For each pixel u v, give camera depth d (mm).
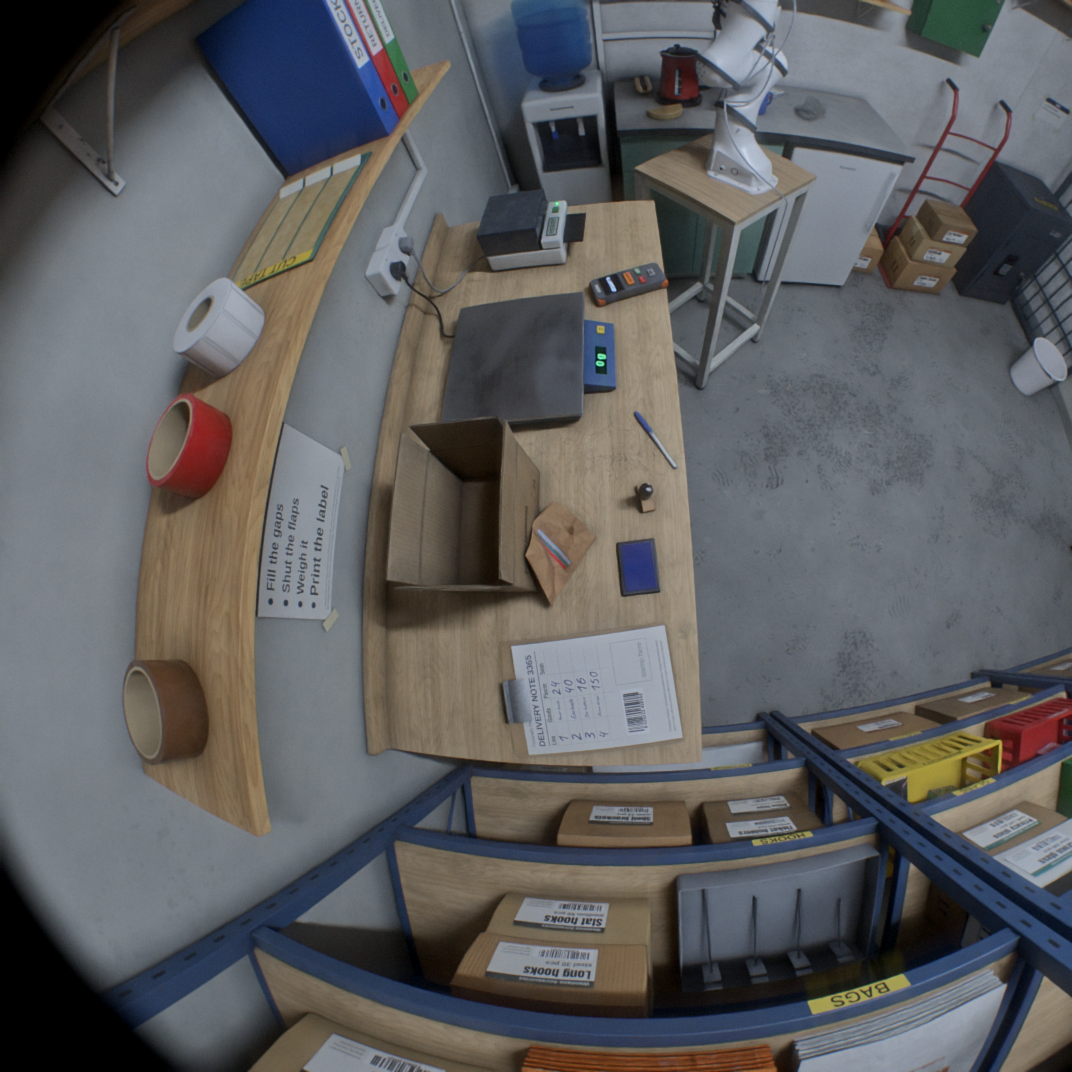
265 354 315
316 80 290
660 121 1111
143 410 276
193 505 280
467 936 528
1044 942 156
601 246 966
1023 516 1577
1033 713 835
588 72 1143
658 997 478
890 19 769
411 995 224
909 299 1911
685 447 1751
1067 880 267
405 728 707
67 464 184
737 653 1537
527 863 573
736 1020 212
